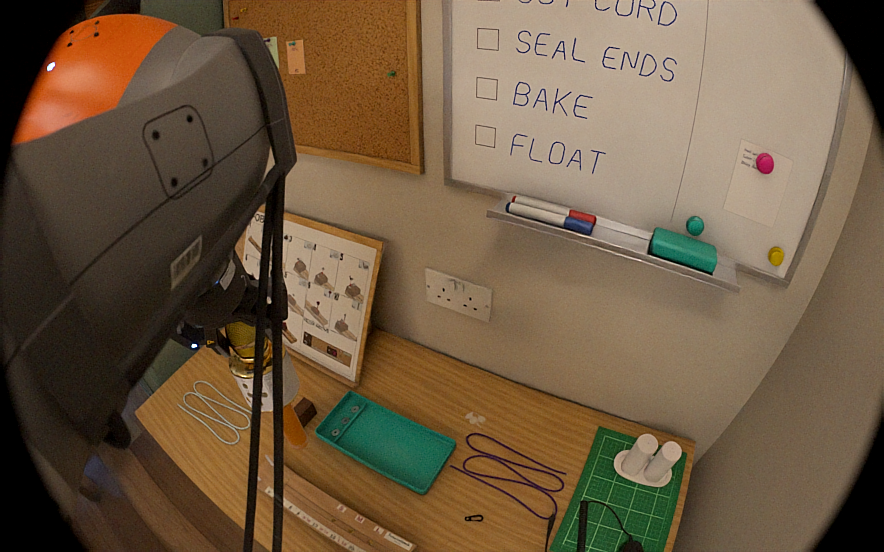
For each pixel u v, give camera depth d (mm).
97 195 80
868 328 279
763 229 474
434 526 646
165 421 771
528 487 706
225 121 137
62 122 103
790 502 322
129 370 84
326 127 765
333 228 877
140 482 1268
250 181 171
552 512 651
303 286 931
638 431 787
